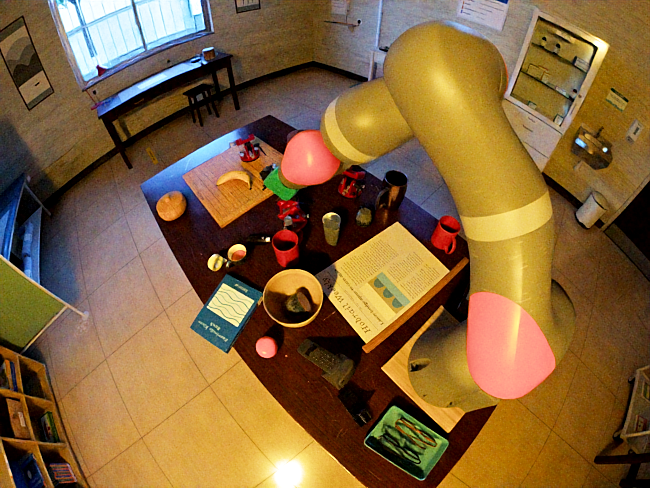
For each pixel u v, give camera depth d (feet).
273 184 2.481
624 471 2.158
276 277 2.361
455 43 0.626
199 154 3.952
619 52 3.056
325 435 1.865
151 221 6.223
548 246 0.846
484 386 1.049
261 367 2.187
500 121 0.706
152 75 7.239
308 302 2.471
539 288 0.858
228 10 7.620
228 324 2.326
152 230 6.047
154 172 7.434
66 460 2.382
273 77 11.751
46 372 3.401
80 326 4.366
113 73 6.136
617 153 4.842
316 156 1.731
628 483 1.764
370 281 2.688
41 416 2.655
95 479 2.480
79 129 6.371
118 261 5.465
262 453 3.474
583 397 3.636
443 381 1.721
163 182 3.572
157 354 4.301
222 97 10.550
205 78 9.294
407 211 3.277
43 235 5.882
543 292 0.859
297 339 2.354
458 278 2.743
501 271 0.942
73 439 2.837
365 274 2.733
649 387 2.914
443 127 0.768
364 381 2.144
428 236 3.061
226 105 9.985
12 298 2.634
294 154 1.779
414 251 2.907
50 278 4.982
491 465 3.199
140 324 4.614
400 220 3.188
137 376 3.981
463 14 6.056
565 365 4.148
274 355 2.258
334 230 2.666
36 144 5.114
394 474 1.653
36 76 3.760
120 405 3.570
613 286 5.243
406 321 2.469
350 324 2.428
